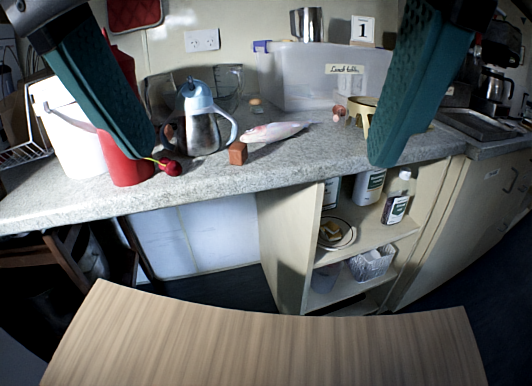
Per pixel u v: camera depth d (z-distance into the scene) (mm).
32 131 441
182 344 250
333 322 278
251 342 258
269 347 253
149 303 297
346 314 937
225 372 224
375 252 784
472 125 616
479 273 1102
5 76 413
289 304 830
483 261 1172
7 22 354
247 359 239
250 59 796
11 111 387
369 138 105
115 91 85
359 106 453
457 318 249
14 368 300
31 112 418
